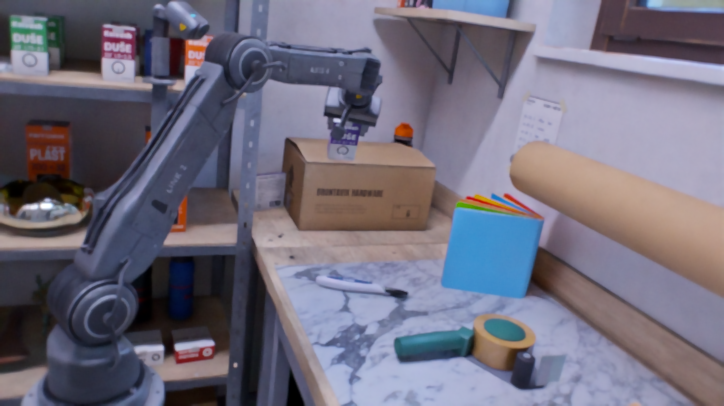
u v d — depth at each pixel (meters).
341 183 1.427
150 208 0.678
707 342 0.932
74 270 0.676
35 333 1.485
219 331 1.612
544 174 1.058
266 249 1.299
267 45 0.765
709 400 0.909
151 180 0.672
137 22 1.473
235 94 0.722
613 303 1.101
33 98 1.447
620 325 1.084
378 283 1.200
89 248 0.662
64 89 1.080
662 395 0.927
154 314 1.653
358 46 1.707
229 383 1.437
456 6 1.325
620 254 1.108
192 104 0.696
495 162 1.510
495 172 1.509
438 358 0.950
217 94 0.703
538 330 1.090
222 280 1.788
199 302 1.754
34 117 1.463
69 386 0.665
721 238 0.737
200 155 0.712
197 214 1.458
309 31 1.640
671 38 1.135
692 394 0.938
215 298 1.792
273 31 1.604
